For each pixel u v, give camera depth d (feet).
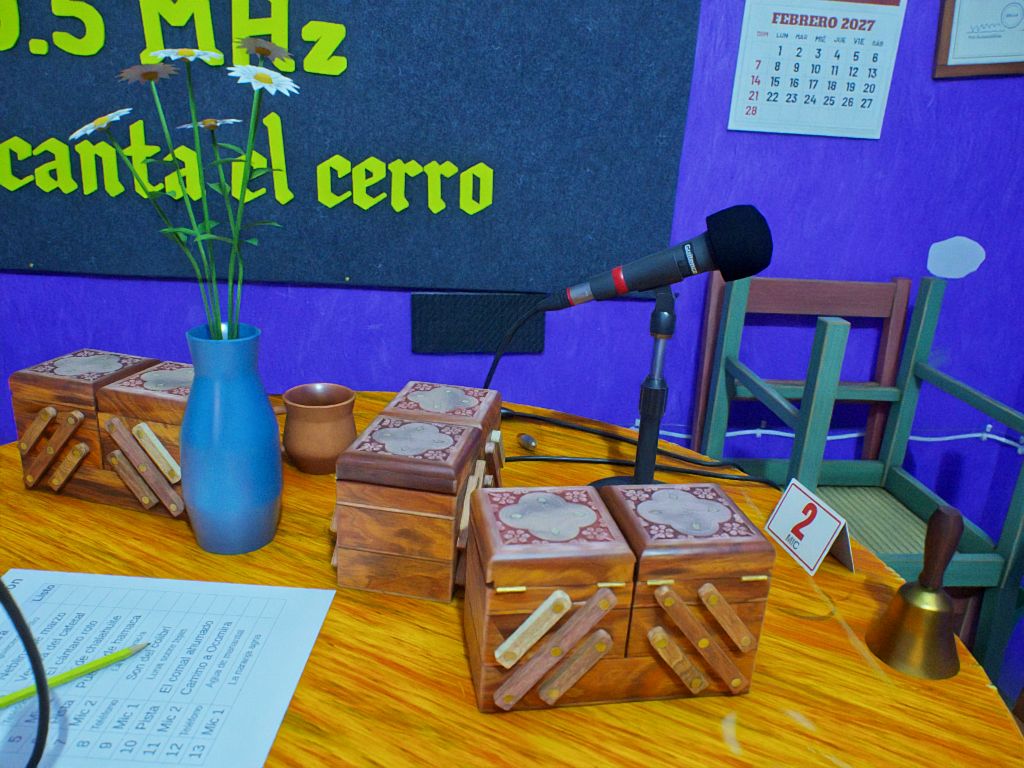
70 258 4.777
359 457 2.097
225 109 4.565
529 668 1.739
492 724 1.767
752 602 1.818
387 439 2.203
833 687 1.956
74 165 4.602
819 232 5.175
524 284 5.054
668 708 1.850
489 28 4.531
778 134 4.941
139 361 2.707
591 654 1.755
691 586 1.773
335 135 4.660
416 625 2.087
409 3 4.455
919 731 1.830
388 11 4.460
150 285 4.948
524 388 5.380
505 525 1.791
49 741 1.641
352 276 4.949
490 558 1.670
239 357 2.195
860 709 1.887
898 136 5.004
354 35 4.487
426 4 4.463
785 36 4.721
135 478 2.481
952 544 1.966
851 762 1.726
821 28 4.722
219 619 2.056
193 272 4.863
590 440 3.354
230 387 2.210
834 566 2.503
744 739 1.772
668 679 1.854
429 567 2.158
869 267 5.283
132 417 2.441
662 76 4.694
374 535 2.155
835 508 4.970
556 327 5.251
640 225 4.984
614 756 1.701
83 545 2.351
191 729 1.696
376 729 1.732
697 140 4.914
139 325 5.027
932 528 1.982
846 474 5.229
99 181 4.643
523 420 3.525
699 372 5.214
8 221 4.678
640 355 5.365
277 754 1.649
